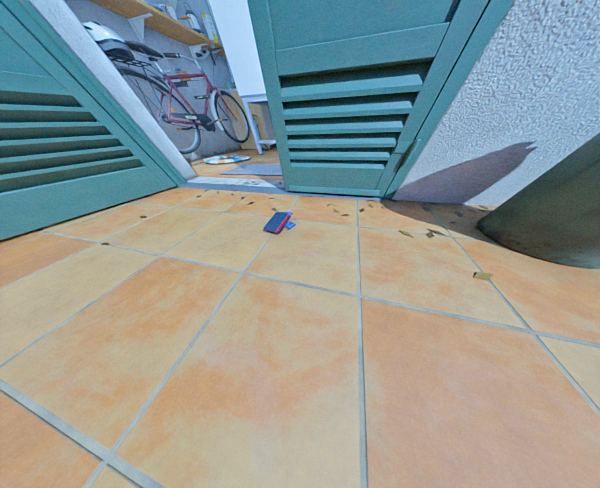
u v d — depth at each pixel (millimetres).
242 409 207
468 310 302
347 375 231
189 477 168
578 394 207
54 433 196
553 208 342
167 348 268
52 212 617
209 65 1762
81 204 674
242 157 1662
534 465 166
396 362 241
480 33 320
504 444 178
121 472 173
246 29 1102
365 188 712
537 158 477
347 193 743
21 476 172
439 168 565
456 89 392
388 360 243
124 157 757
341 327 285
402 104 444
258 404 210
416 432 187
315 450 179
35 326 306
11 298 361
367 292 341
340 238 502
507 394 209
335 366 240
